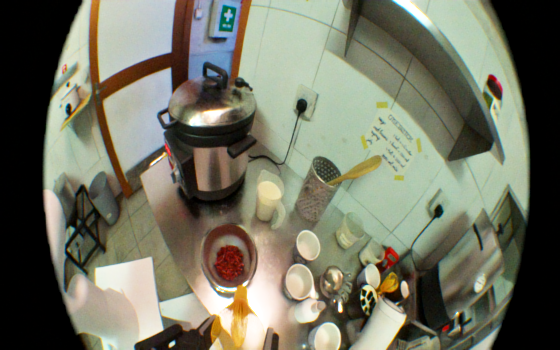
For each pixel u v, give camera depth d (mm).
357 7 264
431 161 354
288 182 662
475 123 134
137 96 706
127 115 668
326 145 590
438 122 295
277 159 734
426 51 188
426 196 403
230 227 392
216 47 1397
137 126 815
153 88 837
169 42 769
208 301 289
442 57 138
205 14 1011
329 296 373
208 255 340
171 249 320
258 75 627
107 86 363
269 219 504
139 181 1004
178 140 321
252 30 541
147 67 680
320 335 309
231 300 316
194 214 419
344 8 339
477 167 196
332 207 657
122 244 639
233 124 346
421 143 364
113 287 147
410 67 300
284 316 332
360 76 416
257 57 590
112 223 631
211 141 332
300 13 420
